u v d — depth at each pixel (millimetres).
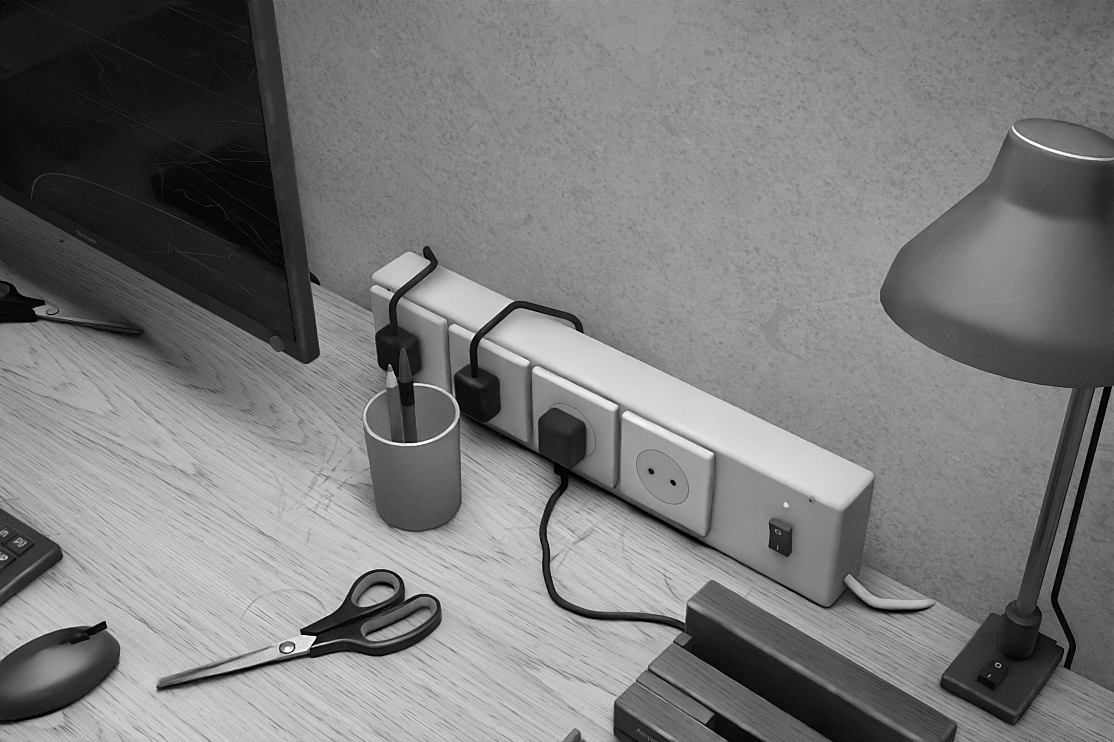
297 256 1157
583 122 1207
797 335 1175
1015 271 744
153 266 1294
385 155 1387
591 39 1158
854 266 1105
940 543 1188
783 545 1167
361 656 1152
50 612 1189
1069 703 1111
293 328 1199
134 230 1281
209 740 1093
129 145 1218
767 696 1080
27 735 1098
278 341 1219
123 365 1424
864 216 1077
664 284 1240
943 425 1127
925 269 772
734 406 1204
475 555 1232
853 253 1100
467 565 1223
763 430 1181
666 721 1053
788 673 1051
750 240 1157
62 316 1471
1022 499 1114
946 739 999
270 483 1299
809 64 1042
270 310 1206
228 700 1121
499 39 1220
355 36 1331
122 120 1206
